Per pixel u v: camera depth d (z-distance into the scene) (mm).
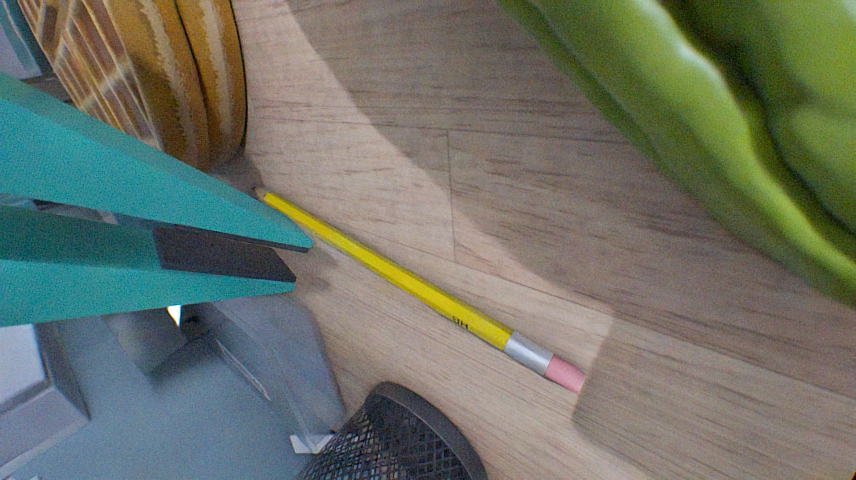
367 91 102
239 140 165
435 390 159
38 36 187
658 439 92
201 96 129
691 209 63
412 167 104
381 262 130
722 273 65
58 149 53
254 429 346
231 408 370
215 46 124
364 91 103
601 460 109
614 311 83
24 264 55
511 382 121
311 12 102
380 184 118
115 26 103
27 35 355
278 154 153
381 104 101
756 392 71
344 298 177
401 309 146
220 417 362
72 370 444
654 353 81
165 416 369
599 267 80
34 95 60
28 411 330
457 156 92
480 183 91
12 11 341
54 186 54
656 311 76
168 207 66
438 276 120
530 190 83
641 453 98
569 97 68
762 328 65
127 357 454
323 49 106
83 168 56
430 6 78
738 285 64
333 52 104
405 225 119
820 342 60
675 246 68
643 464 99
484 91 79
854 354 58
